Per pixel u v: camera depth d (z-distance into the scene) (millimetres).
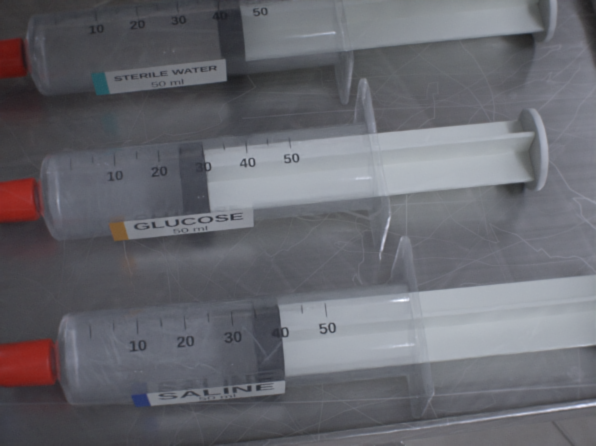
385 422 353
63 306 366
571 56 419
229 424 351
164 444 347
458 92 410
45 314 365
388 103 407
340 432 339
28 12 419
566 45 422
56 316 365
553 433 963
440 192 391
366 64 414
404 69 413
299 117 402
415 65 414
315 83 409
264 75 410
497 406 357
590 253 383
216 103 404
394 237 382
